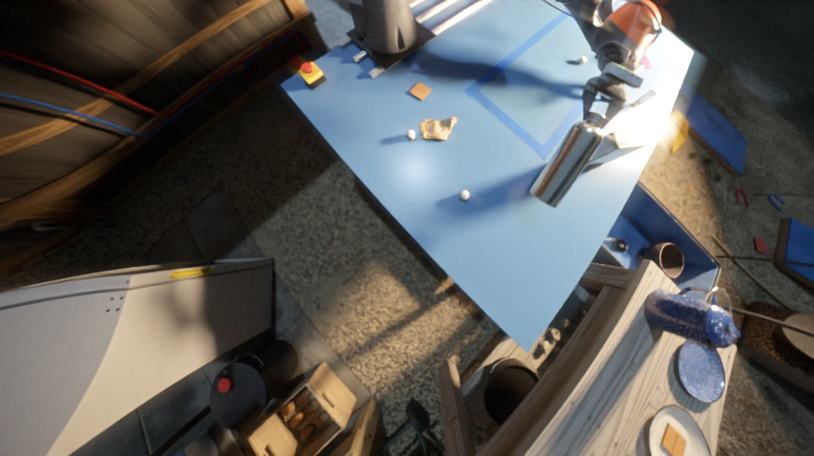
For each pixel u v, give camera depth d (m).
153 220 1.386
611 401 0.530
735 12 3.054
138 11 0.899
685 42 2.523
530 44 0.967
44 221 1.079
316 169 1.620
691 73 2.312
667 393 0.538
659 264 1.093
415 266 1.448
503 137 0.796
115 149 1.124
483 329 1.338
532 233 0.688
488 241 0.672
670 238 1.195
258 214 1.482
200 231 1.397
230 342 0.916
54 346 0.514
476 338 1.320
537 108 0.849
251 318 1.089
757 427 1.175
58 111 0.912
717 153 1.862
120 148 1.141
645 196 1.168
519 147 0.787
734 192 1.797
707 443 0.486
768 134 2.115
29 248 1.184
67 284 0.562
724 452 1.104
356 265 1.423
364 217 1.534
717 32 2.736
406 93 0.832
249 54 1.445
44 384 0.490
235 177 1.553
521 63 0.923
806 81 2.553
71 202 1.158
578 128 0.509
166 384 0.623
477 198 0.716
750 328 1.294
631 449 0.487
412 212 0.687
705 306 0.479
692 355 0.573
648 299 0.627
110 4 0.824
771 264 1.569
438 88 0.849
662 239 1.253
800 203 1.815
